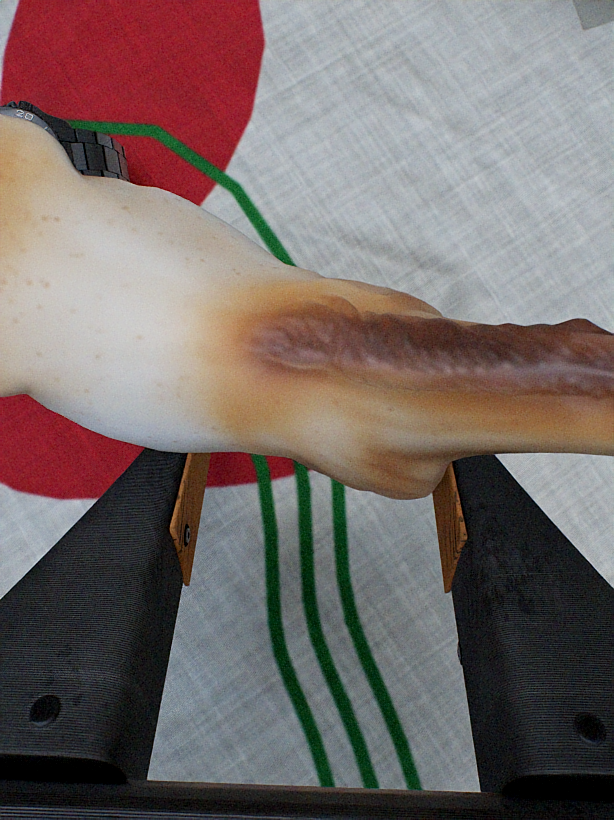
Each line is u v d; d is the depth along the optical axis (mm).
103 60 285
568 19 305
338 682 269
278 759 264
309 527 274
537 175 297
